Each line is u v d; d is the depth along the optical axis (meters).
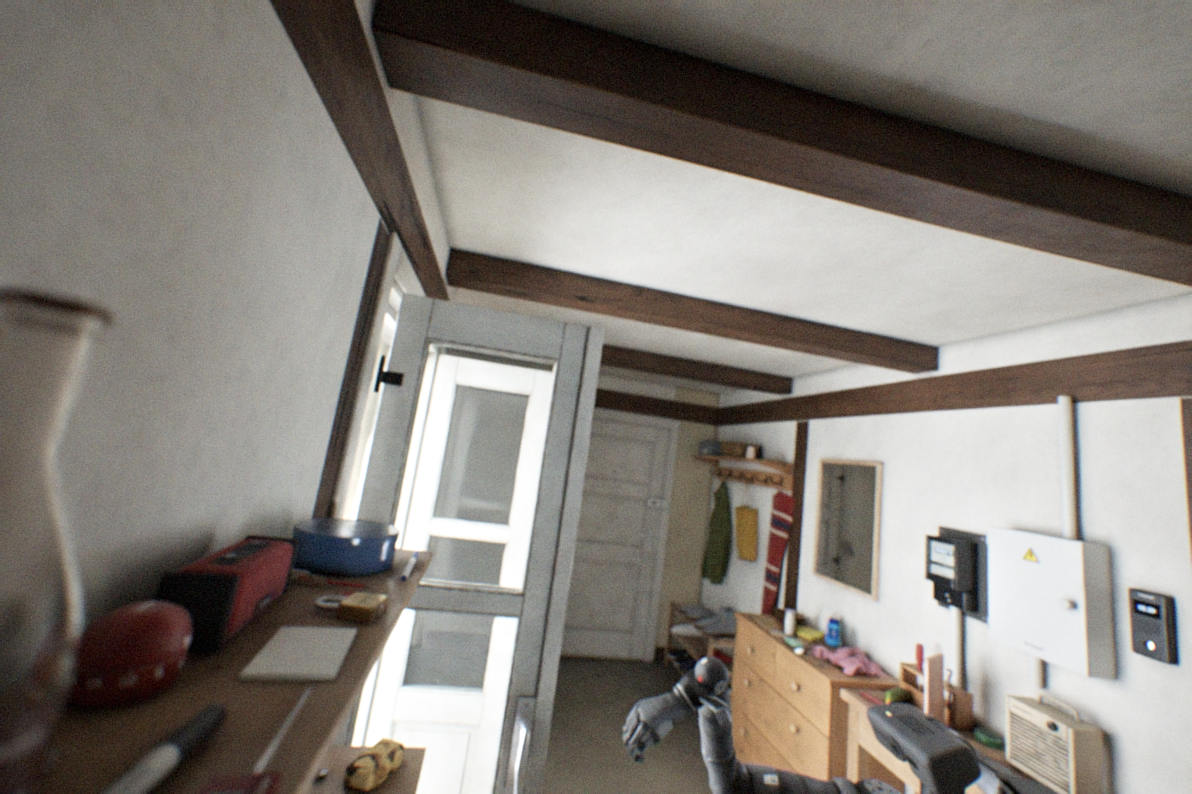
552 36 0.828
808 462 3.185
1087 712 1.599
